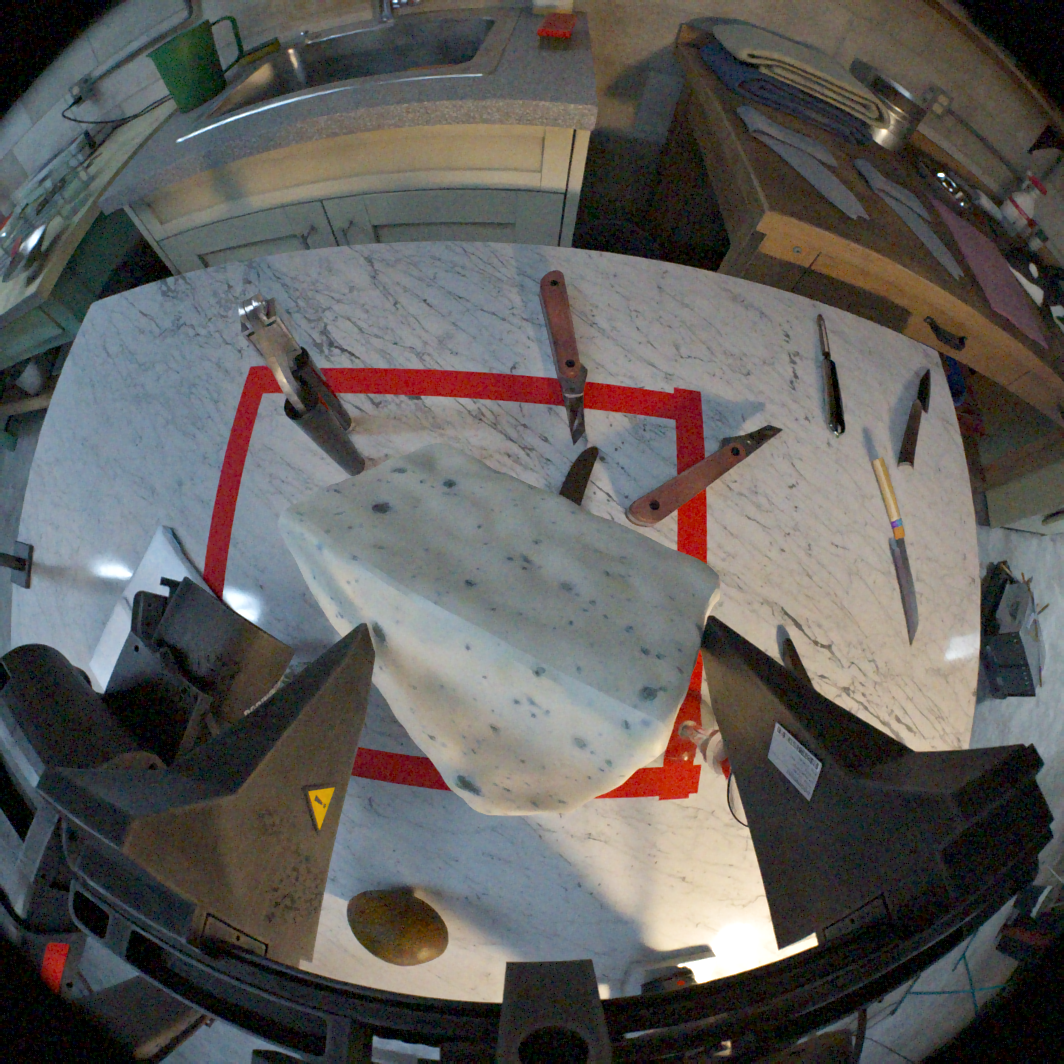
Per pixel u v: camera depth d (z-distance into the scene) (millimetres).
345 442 327
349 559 103
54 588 341
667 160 870
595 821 336
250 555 369
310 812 71
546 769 96
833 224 412
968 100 304
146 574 346
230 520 374
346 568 102
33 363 870
